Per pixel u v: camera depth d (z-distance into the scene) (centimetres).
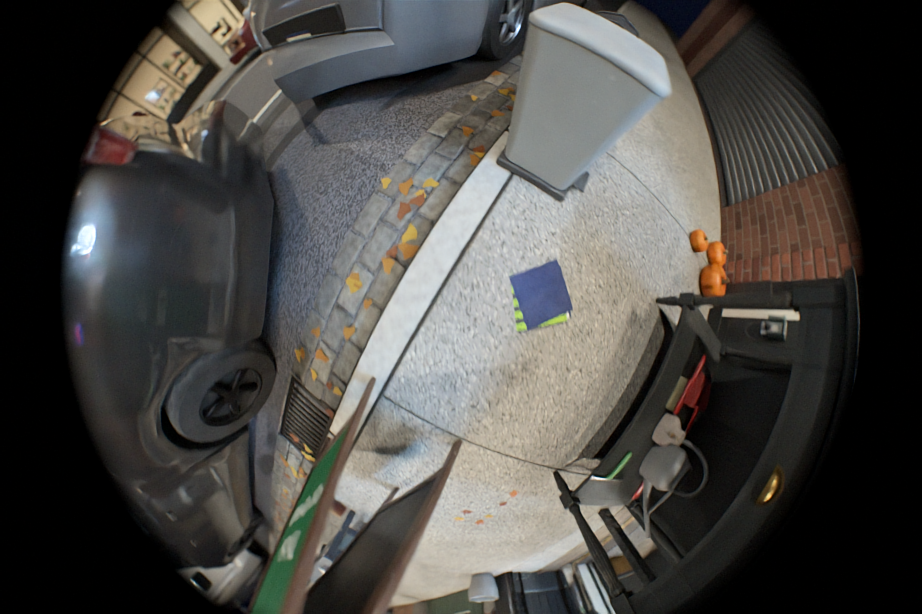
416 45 47.8
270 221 52.8
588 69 20.2
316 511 15.5
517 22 62.9
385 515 39.7
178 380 20.6
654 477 35.5
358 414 46.2
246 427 56.9
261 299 55.4
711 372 47.2
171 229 14.9
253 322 53.0
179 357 20.1
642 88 16.5
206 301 29.0
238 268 40.2
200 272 25.8
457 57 64.6
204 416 29.4
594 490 45.7
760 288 34.5
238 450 46.1
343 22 30.8
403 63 55.7
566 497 47.1
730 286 57.1
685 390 42.4
